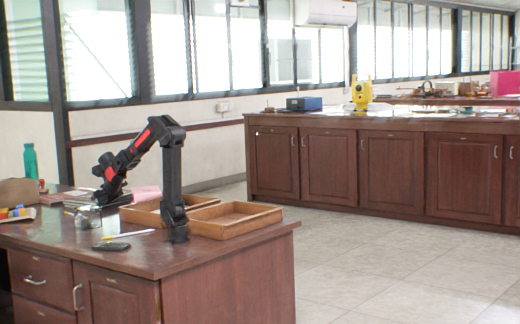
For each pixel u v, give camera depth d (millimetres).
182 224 2191
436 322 3283
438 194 5118
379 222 5384
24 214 2613
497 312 3384
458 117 4939
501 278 3905
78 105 5728
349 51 9282
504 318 3303
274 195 6180
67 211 2746
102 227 2439
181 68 8173
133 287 1984
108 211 2716
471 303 3522
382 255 4459
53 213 2716
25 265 2373
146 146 2207
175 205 2163
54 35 5505
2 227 2497
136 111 6260
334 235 5026
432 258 4350
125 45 7492
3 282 3699
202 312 2078
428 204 5183
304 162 5897
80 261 2149
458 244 4659
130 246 2159
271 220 2387
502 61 15281
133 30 6194
